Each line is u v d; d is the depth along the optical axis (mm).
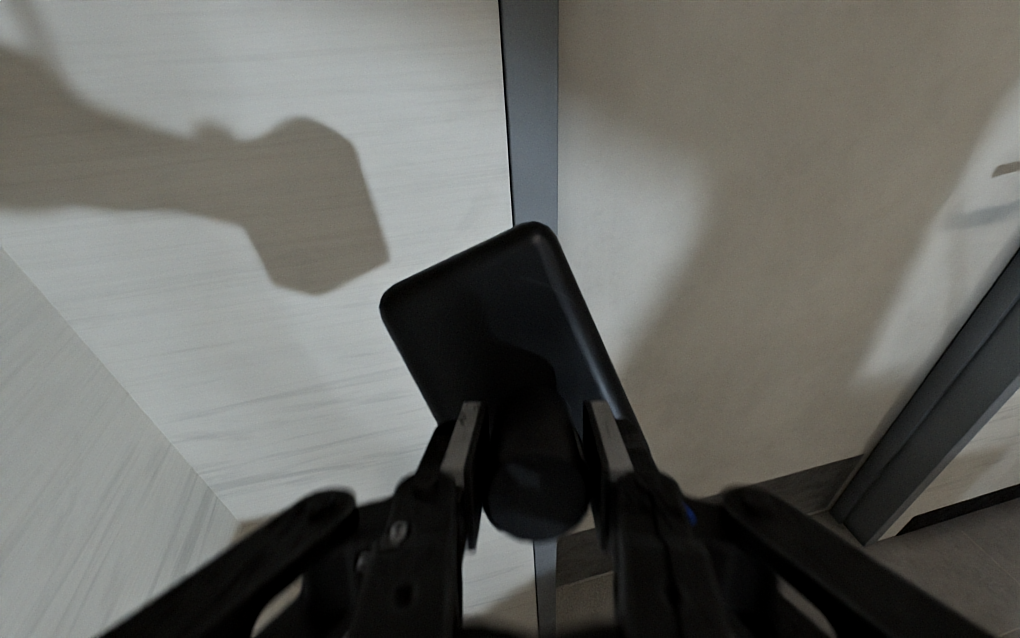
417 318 141
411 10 270
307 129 294
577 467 102
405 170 325
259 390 408
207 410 407
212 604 62
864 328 767
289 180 309
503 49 292
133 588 344
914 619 57
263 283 349
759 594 77
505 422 122
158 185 292
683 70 433
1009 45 506
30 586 268
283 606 575
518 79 304
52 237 295
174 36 251
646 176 492
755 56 442
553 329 141
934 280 735
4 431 270
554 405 130
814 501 1182
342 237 343
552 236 140
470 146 326
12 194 276
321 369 411
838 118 508
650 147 472
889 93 505
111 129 269
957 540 1175
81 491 315
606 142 457
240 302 353
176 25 248
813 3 426
